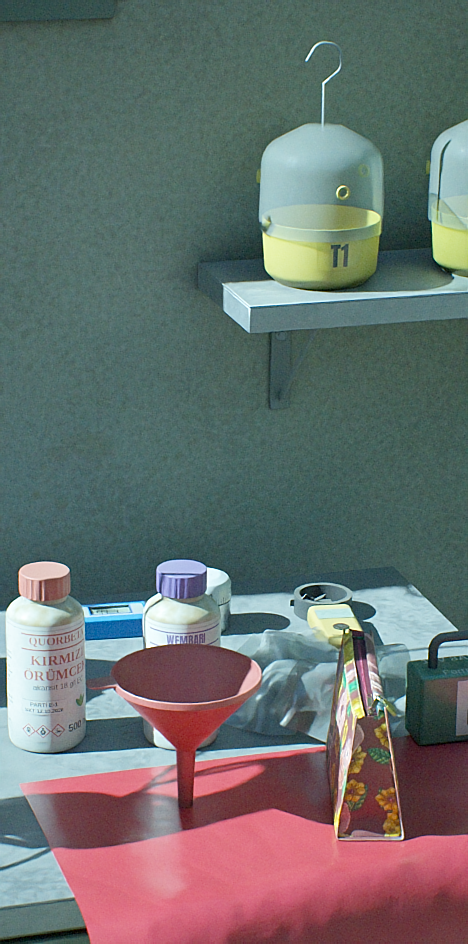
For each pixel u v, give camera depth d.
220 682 2.262
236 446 2.843
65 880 2.122
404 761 2.354
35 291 2.713
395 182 2.798
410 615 2.715
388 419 2.890
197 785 2.300
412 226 2.822
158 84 2.680
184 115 2.700
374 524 2.928
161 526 2.847
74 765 2.341
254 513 2.877
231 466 2.849
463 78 2.783
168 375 2.791
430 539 2.957
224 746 2.385
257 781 2.309
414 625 2.687
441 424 2.913
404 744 2.391
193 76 2.689
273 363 2.819
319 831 2.212
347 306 2.610
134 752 2.370
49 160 2.671
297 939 2.094
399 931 2.143
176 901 2.073
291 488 2.881
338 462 2.888
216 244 2.758
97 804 2.260
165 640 2.336
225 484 2.854
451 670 2.377
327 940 2.108
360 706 2.183
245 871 2.131
